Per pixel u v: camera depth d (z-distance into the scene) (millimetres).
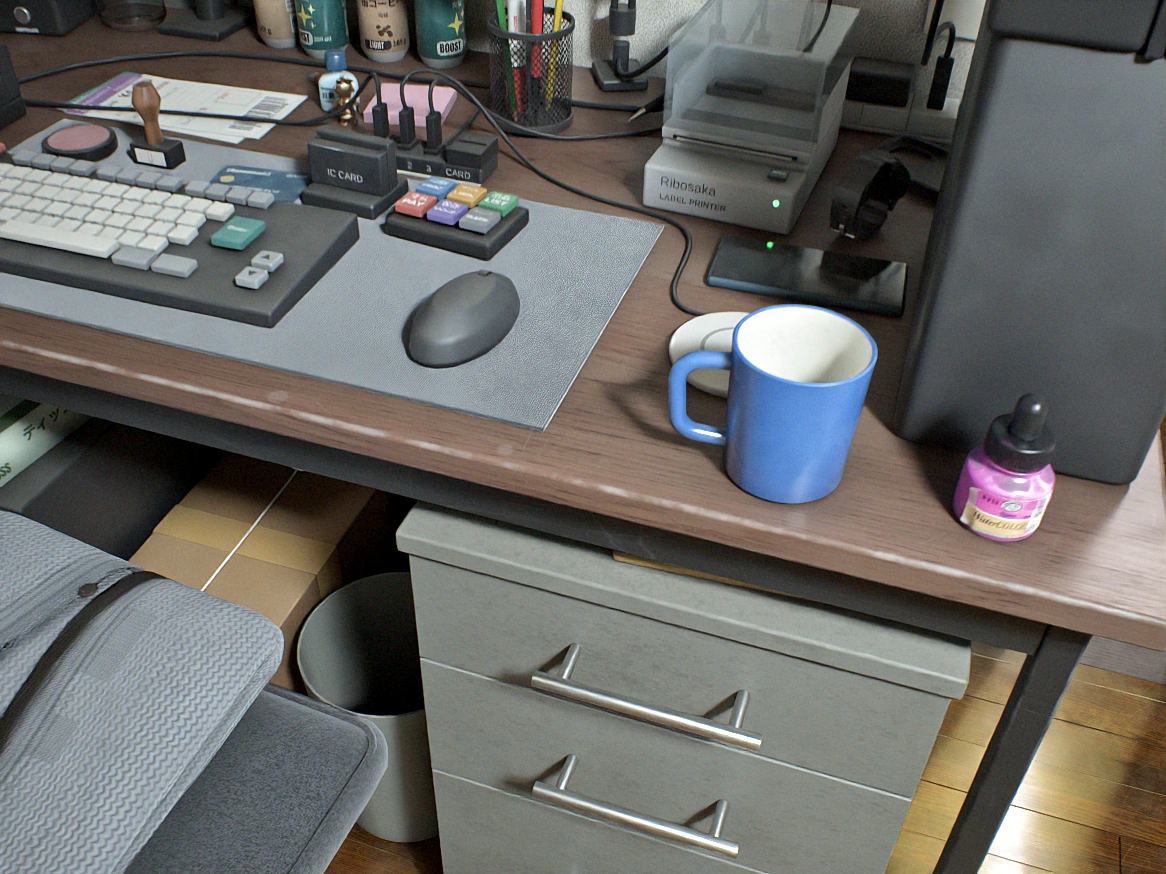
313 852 771
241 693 834
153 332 780
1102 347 625
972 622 682
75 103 1092
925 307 652
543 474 679
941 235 625
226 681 784
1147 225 576
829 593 706
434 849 1264
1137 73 534
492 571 797
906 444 707
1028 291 619
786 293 834
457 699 921
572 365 761
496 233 869
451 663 893
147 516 1276
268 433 789
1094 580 617
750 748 764
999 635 681
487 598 828
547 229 908
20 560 855
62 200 875
